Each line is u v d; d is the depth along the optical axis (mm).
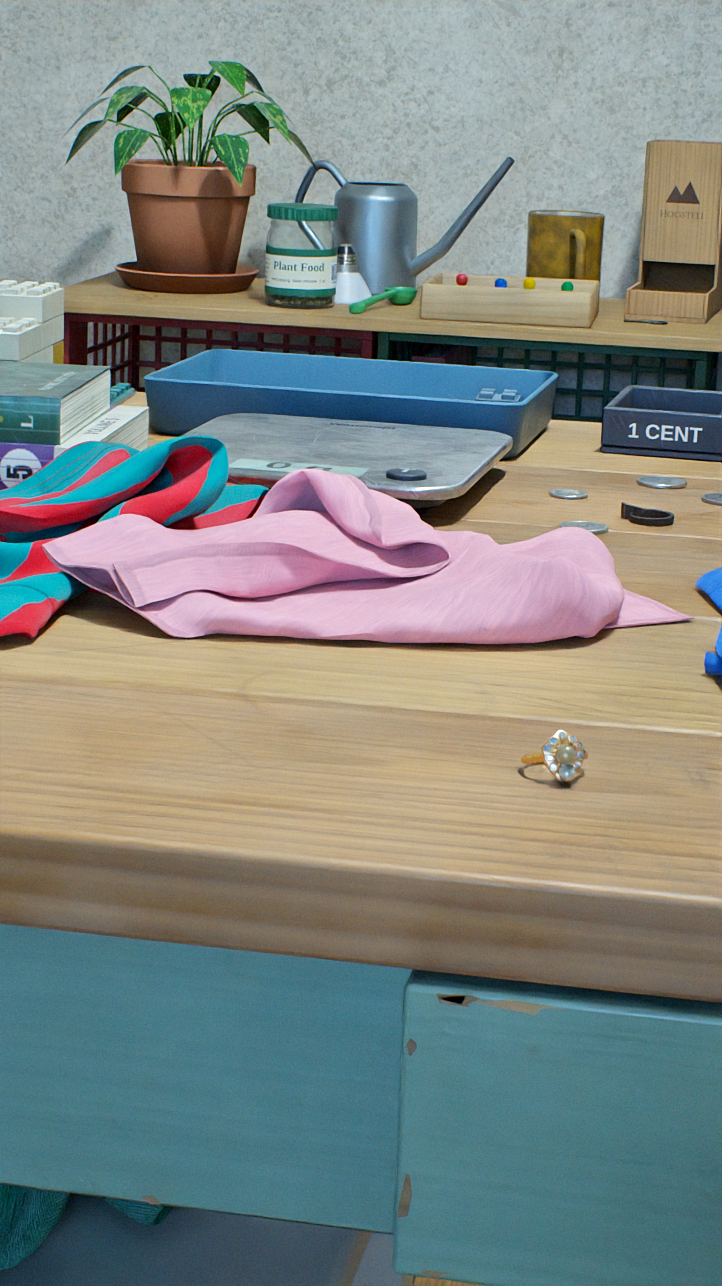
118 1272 947
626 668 794
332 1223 671
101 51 2677
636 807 648
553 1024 595
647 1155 599
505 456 1176
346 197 2510
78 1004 670
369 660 791
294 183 2671
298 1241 978
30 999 672
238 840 609
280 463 1043
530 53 2588
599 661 801
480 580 822
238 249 2506
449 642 812
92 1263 954
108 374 1135
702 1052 589
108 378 1136
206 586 830
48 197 2730
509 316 2308
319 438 1114
